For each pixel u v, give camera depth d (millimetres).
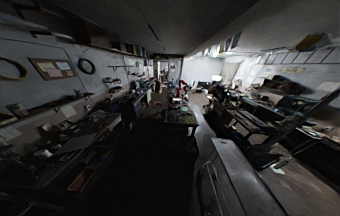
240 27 1007
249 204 631
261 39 1944
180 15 1229
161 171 1520
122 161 1630
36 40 954
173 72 6457
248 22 889
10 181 736
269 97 2873
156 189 1298
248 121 1797
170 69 6350
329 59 1873
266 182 1471
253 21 864
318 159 1765
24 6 800
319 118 1937
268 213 597
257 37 1848
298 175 1601
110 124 1493
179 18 1310
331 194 1376
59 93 1186
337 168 1592
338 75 1756
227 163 894
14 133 864
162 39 2492
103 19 1513
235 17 851
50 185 798
